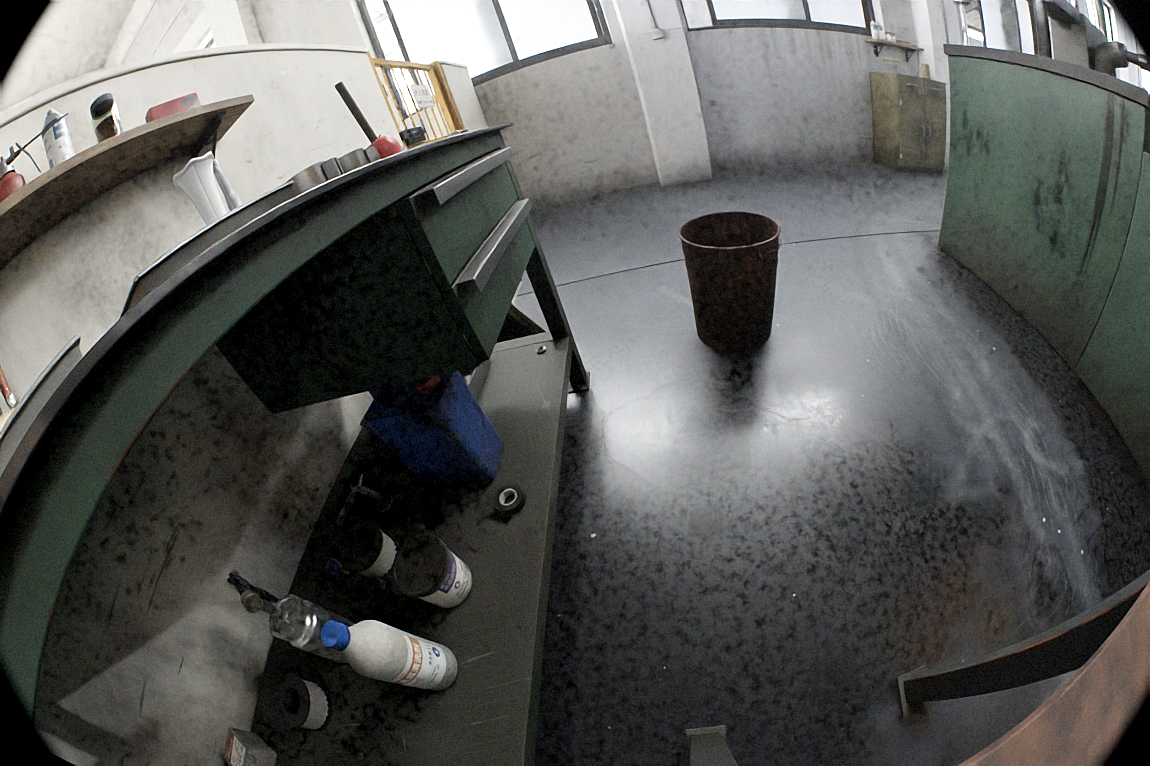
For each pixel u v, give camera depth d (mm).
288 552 689
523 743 338
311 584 609
